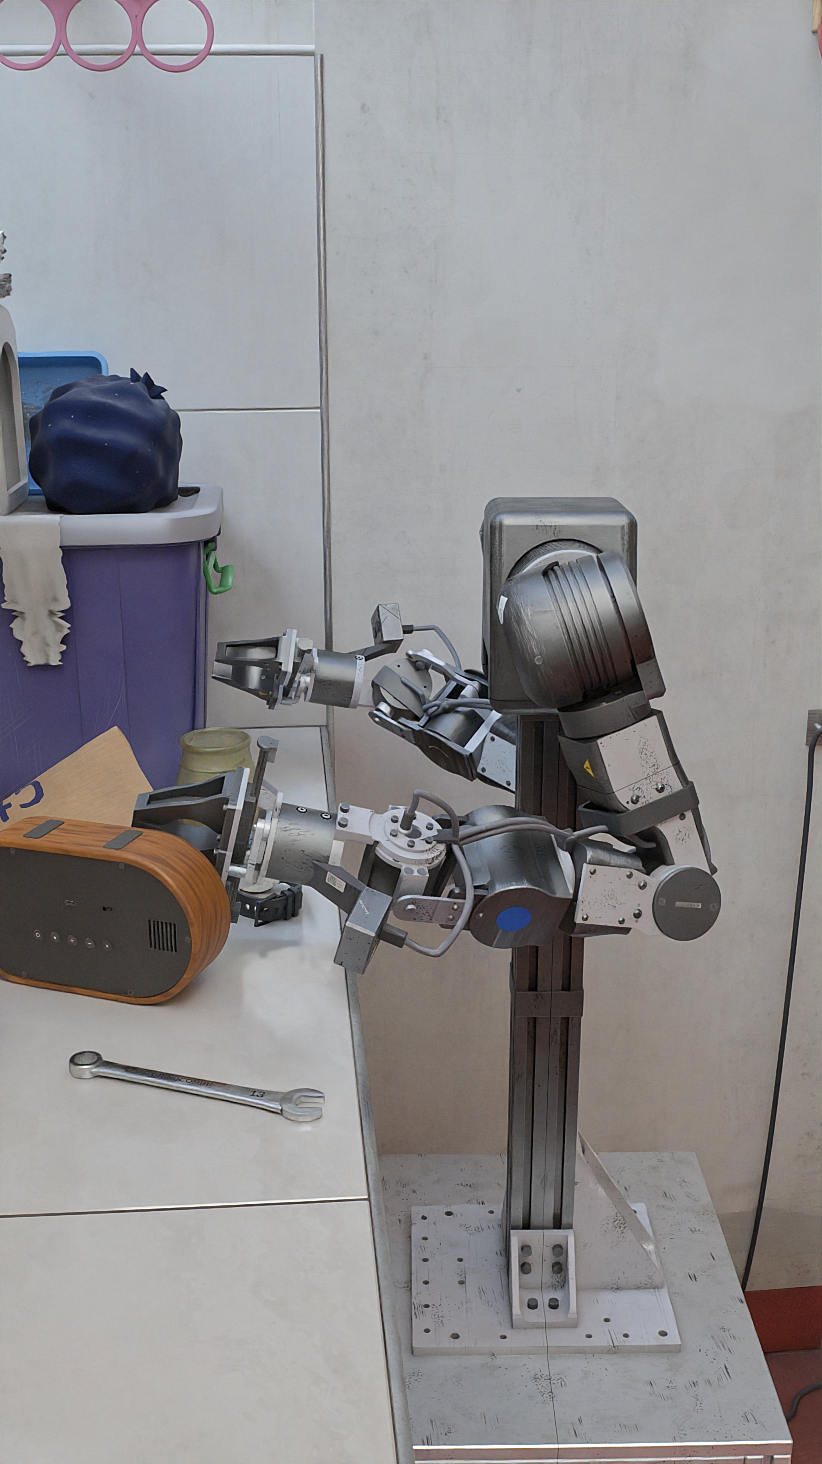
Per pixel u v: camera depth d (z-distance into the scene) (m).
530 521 1.144
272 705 1.508
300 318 1.516
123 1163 0.810
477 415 1.562
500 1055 1.792
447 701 1.429
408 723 1.443
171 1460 0.597
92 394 1.328
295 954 1.073
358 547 1.592
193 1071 0.909
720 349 1.564
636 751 1.055
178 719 1.388
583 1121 1.831
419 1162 1.608
